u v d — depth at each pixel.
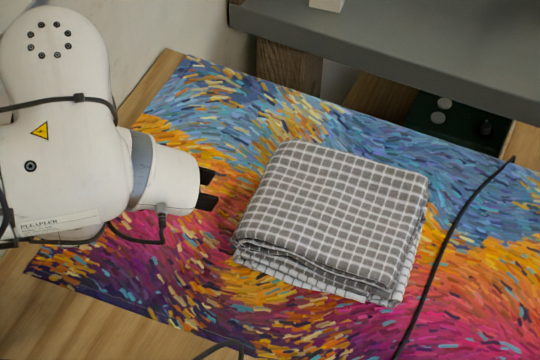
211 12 1.434
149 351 1.043
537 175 1.198
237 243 1.074
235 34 1.553
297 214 1.067
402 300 1.087
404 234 1.064
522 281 1.107
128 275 1.099
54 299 1.079
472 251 1.130
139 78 1.289
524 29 1.448
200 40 1.432
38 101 0.716
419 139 1.229
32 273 1.097
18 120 0.728
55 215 0.716
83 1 1.092
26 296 1.080
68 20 0.744
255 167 1.197
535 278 1.110
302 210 1.070
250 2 1.470
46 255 1.112
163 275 1.100
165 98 1.263
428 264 1.117
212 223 1.145
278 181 1.094
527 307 1.086
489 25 1.451
